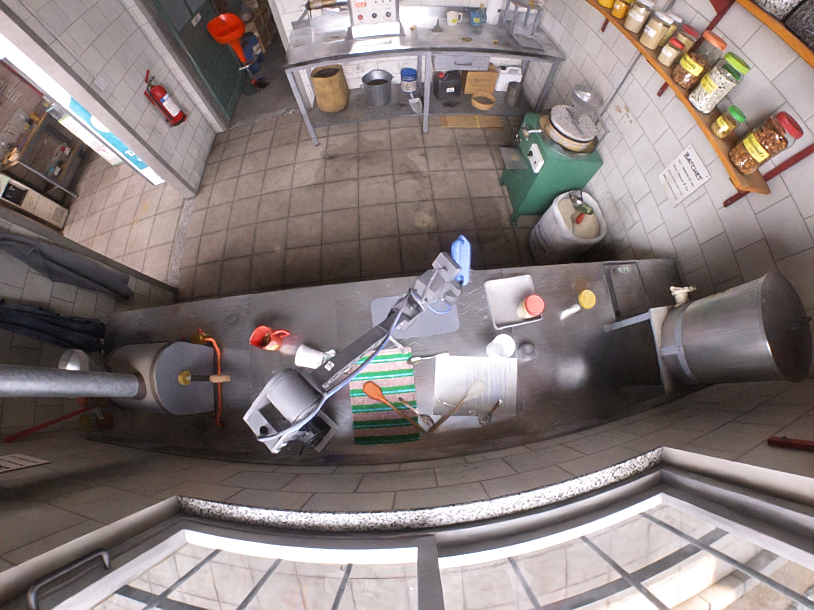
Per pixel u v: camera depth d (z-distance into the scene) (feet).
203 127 7.195
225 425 2.962
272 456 2.787
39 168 6.295
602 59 3.905
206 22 5.674
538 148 4.770
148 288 5.363
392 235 6.778
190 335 2.955
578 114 4.085
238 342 3.233
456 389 3.107
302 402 1.390
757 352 1.304
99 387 1.551
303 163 7.421
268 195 7.150
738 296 1.538
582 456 1.953
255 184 7.271
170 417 2.951
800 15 0.802
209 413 2.992
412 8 5.128
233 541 1.297
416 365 3.180
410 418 3.015
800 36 0.868
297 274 6.531
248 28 8.052
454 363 3.182
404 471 2.358
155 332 3.251
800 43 0.846
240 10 7.802
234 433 2.941
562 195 5.220
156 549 1.020
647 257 4.201
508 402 3.063
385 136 7.654
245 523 1.488
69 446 2.045
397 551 1.325
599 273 3.472
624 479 1.573
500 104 7.263
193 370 2.666
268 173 7.363
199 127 6.986
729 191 2.351
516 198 6.269
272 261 6.625
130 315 3.314
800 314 1.235
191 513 1.476
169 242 6.856
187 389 2.510
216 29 6.080
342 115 7.100
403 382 3.117
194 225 6.968
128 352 2.226
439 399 3.073
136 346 2.341
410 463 2.590
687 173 2.956
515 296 3.375
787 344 1.171
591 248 5.954
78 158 8.128
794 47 0.893
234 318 3.312
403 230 6.812
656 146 3.424
